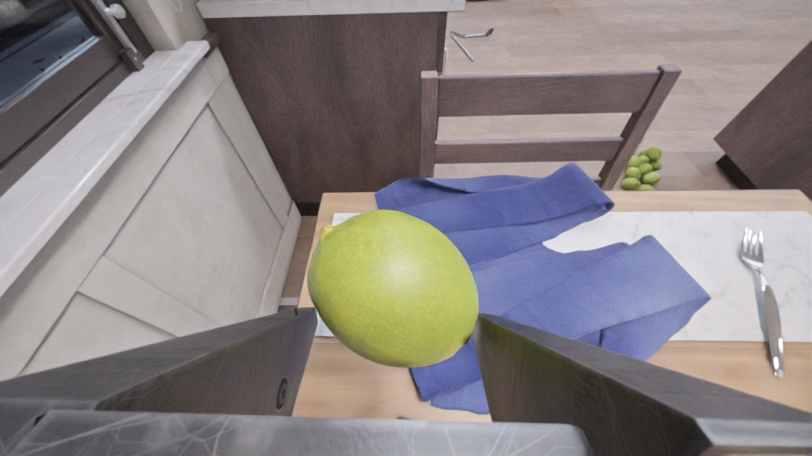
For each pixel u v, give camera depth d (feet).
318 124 3.312
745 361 1.088
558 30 8.206
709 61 6.997
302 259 4.224
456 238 1.399
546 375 0.220
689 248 1.357
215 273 2.644
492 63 7.269
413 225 0.360
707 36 7.723
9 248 1.217
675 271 1.194
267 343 0.257
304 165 3.814
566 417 0.193
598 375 0.165
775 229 1.401
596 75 1.627
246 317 3.140
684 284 1.156
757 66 6.803
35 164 1.519
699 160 5.114
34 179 1.454
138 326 1.895
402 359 0.329
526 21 8.612
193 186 2.379
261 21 2.503
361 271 0.311
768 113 4.162
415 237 0.341
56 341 1.456
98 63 1.846
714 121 5.710
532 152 1.962
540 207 1.465
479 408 1.021
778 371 1.056
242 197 3.072
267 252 3.605
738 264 1.303
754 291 1.231
